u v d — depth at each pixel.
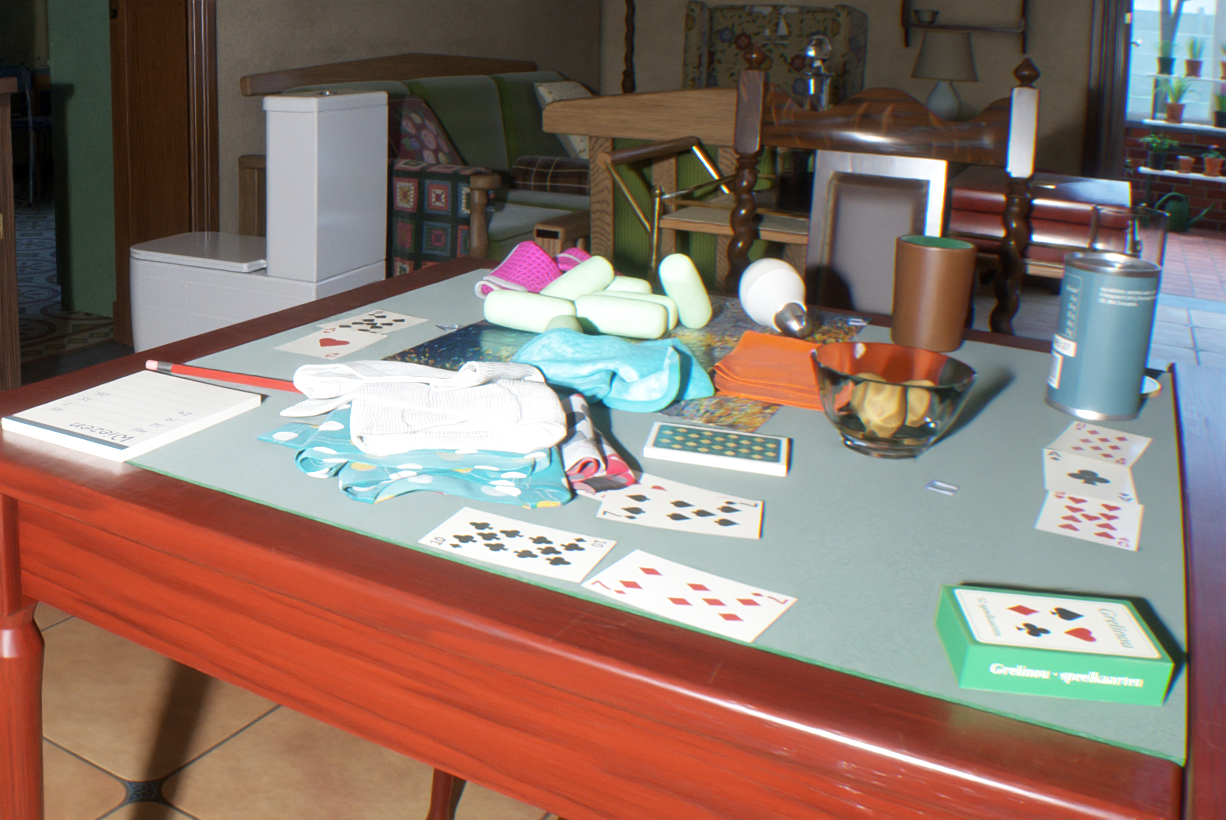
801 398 0.803
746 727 0.443
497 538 0.616
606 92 5.664
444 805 1.448
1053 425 0.718
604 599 0.541
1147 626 0.415
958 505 0.607
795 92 4.760
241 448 0.772
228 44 3.688
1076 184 1.428
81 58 4.199
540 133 4.556
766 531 0.599
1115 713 0.392
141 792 1.609
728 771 0.495
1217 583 0.475
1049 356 0.879
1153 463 0.634
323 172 2.851
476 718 0.593
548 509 0.650
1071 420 0.725
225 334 1.054
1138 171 5.889
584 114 2.242
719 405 0.805
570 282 1.055
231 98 3.733
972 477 0.644
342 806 1.549
